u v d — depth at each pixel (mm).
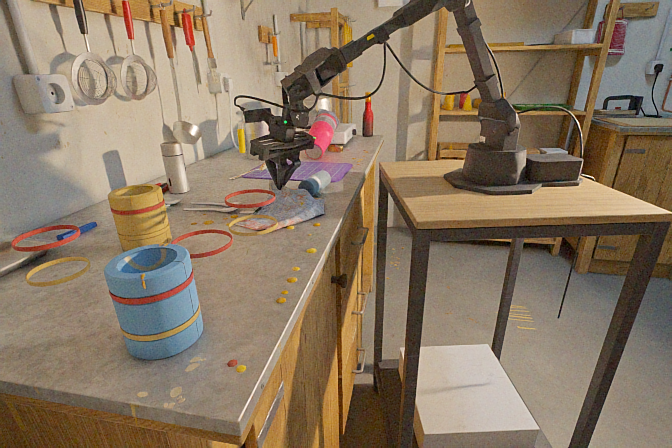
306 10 2408
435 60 2367
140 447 410
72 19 792
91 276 556
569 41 1961
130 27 880
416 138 2584
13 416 438
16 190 700
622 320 751
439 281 2126
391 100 2519
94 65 773
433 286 2078
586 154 2196
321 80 690
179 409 332
